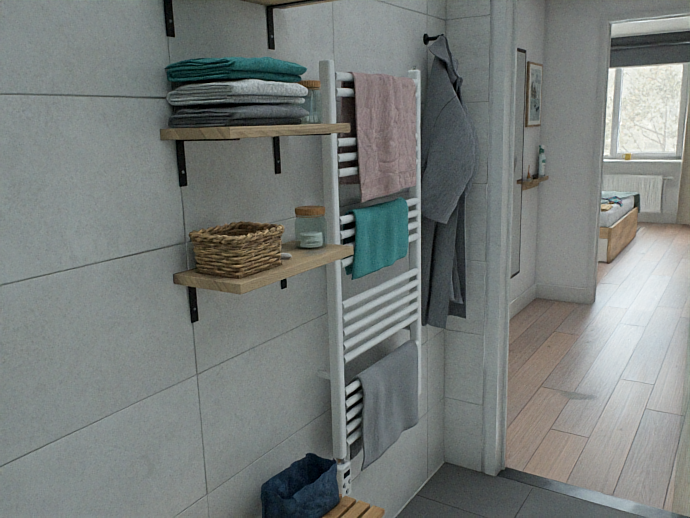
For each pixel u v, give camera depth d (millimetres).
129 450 1271
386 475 2267
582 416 3120
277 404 1677
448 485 2547
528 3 4386
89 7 1107
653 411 3149
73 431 1158
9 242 1024
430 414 2554
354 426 1858
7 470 1057
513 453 2795
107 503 1238
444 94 2144
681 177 8106
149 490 1326
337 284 1718
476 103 2335
